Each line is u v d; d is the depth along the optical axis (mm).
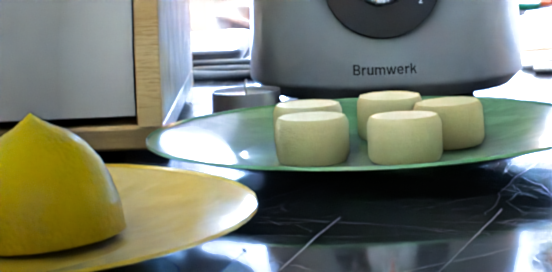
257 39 912
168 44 781
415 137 656
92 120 749
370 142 667
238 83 1027
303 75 878
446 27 871
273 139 739
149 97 722
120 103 727
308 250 530
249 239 550
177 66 839
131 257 476
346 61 866
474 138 696
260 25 906
